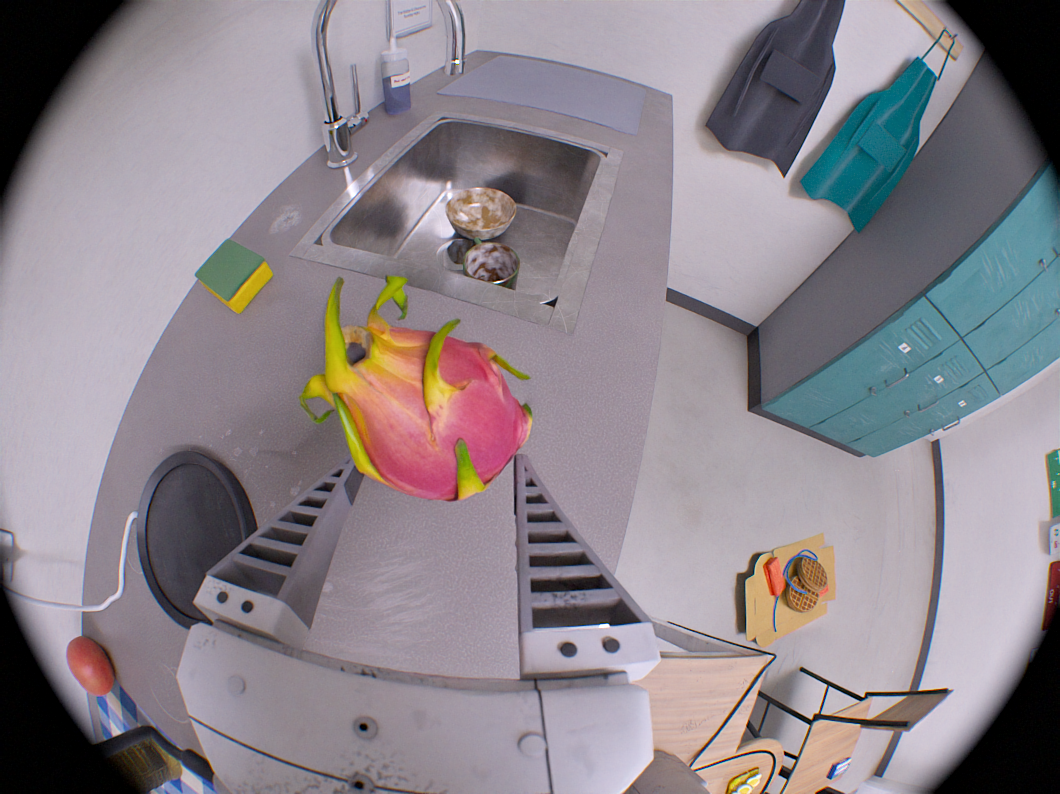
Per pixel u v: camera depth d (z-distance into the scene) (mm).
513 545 281
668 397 1387
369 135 494
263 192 402
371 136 492
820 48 399
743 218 1066
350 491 133
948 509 1230
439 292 365
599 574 100
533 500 136
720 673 359
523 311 368
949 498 1251
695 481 1261
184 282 319
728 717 326
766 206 980
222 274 308
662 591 1085
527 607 88
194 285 336
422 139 499
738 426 1379
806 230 978
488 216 650
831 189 767
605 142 551
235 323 323
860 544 1215
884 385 881
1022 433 663
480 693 61
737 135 759
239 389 296
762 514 1235
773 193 924
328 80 313
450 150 589
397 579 256
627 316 387
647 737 52
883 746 615
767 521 1225
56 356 128
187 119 198
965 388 648
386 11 380
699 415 1374
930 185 454
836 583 1128
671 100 741
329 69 300
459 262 602
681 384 1419
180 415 271
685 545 1159
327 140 398
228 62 197
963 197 334
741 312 1475
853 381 944
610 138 561
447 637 242
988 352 481
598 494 306
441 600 254
